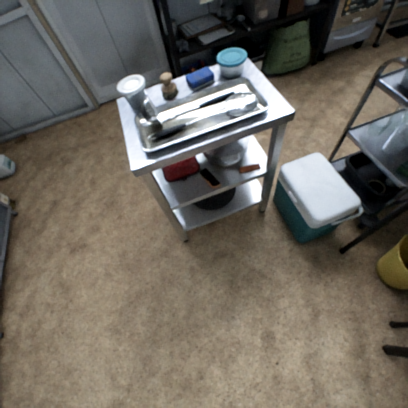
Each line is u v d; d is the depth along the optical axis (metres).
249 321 1.141
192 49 1.634
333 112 1.758
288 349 1.059
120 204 1.619
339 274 1.186
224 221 1.435
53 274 1.425
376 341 1.025
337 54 2.113
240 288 1.225
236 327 1.136
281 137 0.854
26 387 1.133
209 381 1.043
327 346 1.043
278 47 1.877
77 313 1.283
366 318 1.074
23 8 1.490
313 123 1.732
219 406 0.993
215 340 1.121
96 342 1.194
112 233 1.511
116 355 1.150
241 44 2.122
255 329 1.119
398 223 1.271
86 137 2.047
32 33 1.654
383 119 1.113
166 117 0.818
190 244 1.392
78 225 1.583
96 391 1.085
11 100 1.968
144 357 1.128
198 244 1.385
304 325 1.097
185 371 1.075
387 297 1.104
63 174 1.856
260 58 1.867
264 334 1.103
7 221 1.569
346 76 1.943
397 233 1.245
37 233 1.601
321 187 1.078
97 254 1.450
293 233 1.313
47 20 1.607
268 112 0.758
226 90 0.843
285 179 1.152
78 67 1.932
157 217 1.521
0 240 1.480
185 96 0.827
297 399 0.967
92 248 1.477
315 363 1.019
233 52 0.863
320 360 1.022
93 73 2.032
